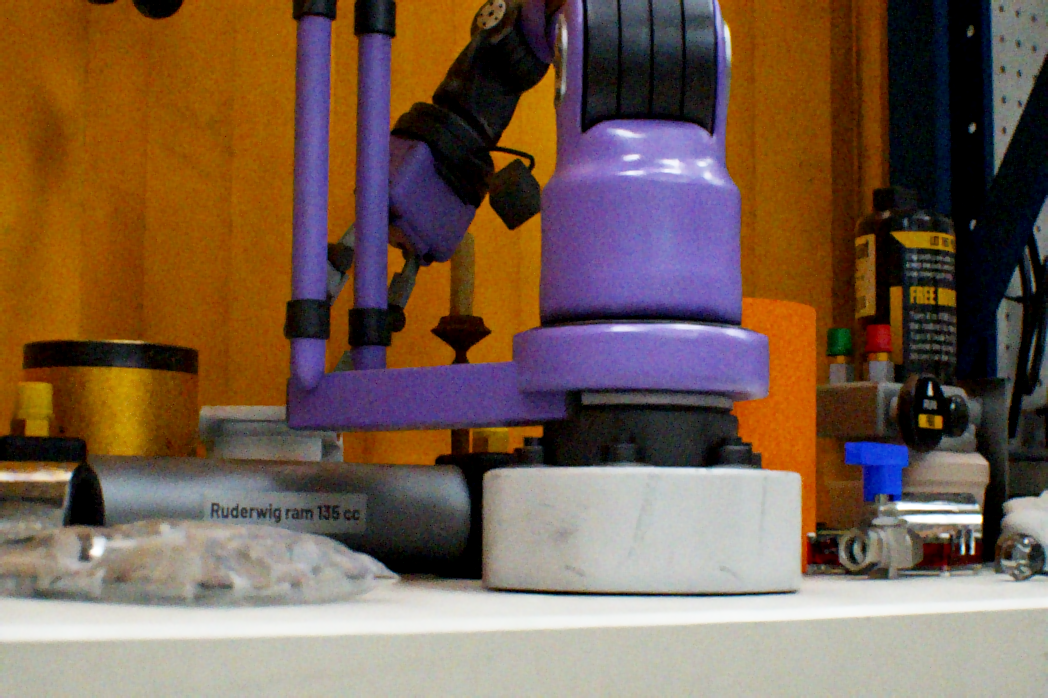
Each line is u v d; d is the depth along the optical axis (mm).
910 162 1598
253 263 1361
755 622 658
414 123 1142
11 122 1220
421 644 569
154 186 1324
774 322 1201
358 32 970
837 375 1380
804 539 1214
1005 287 1572
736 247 843
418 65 1435
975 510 1264
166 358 1007
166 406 1005
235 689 529
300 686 542
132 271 1302
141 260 1312
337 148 1379
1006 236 1549
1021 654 752
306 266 925
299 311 921
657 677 628
